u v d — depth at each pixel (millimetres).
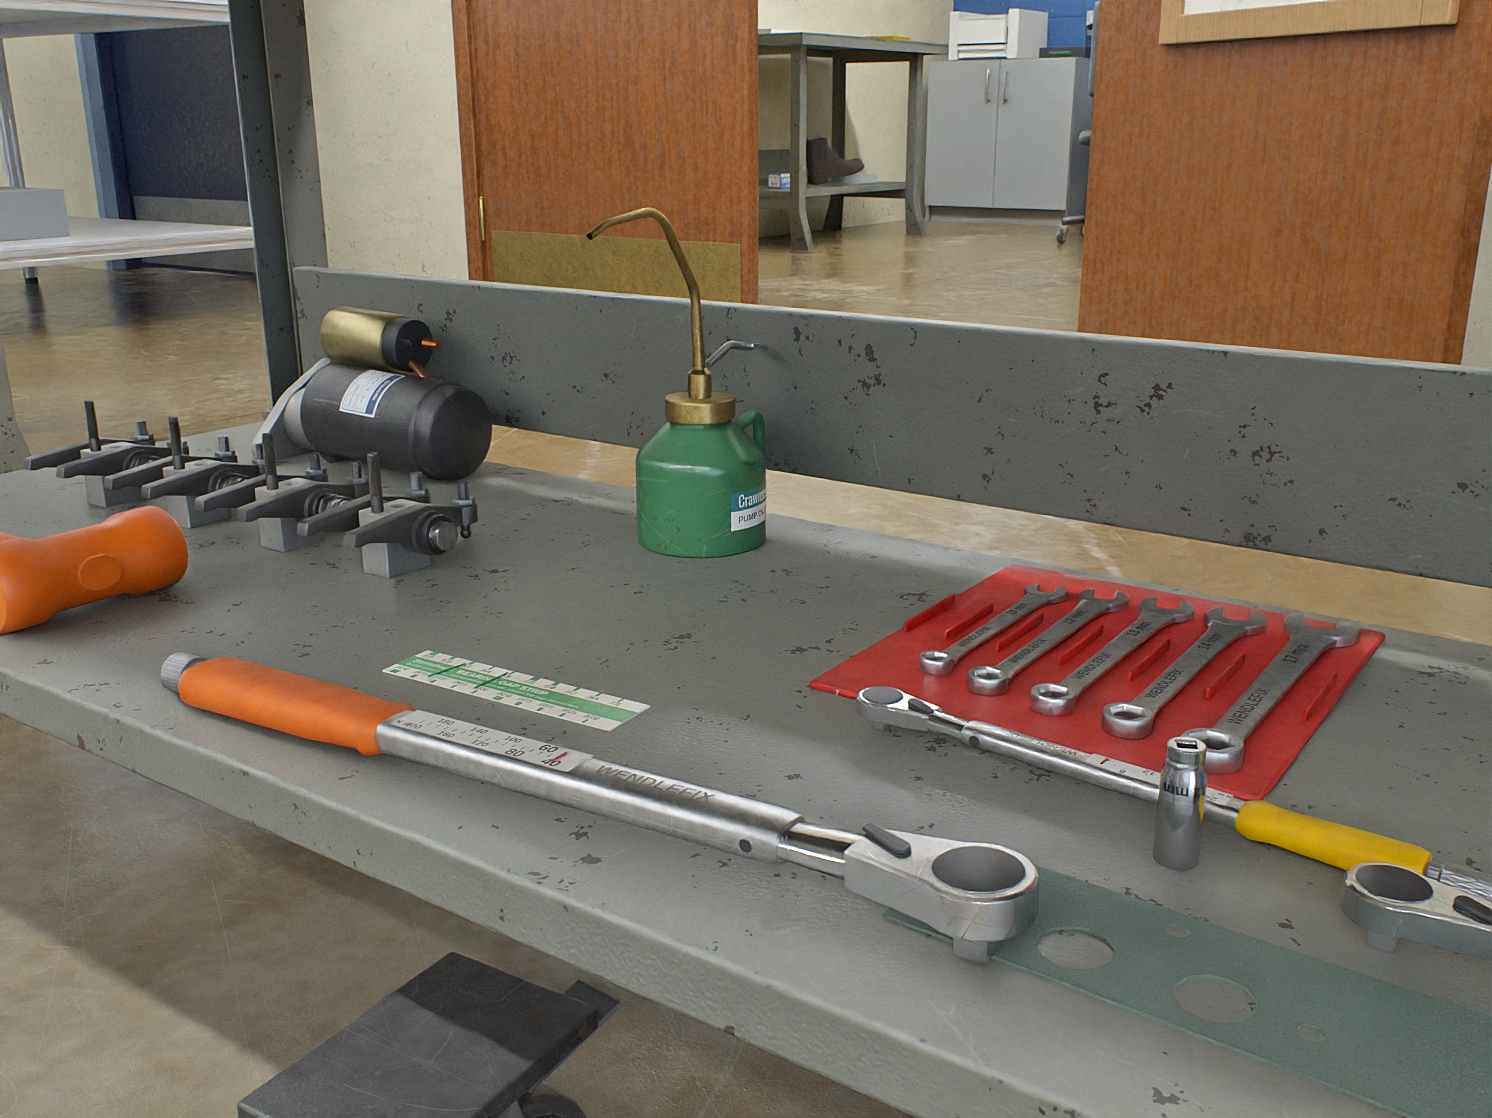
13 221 3524
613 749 651
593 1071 799
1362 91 2230
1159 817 544
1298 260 2395
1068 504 907
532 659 759
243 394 2779
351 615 828
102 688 722
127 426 2491
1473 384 752
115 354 3260
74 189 5104
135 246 3629
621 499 1079
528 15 3686
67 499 1084
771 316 1003
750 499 935
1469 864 548
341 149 4231
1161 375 850
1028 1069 431
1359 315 2291
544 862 552
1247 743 645
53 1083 791
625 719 681
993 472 932
